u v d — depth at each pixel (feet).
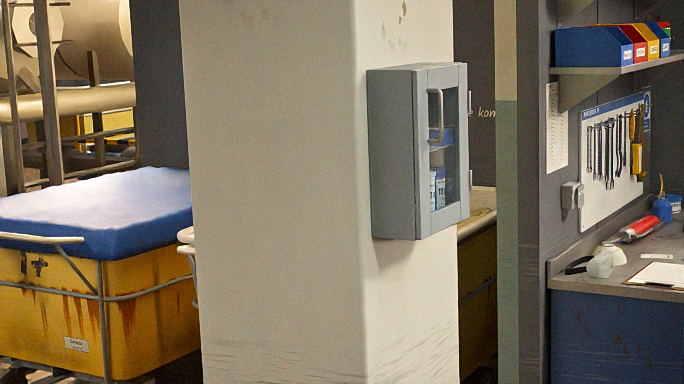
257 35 7.519
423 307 8.290
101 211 16.166
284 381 7.949
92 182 17.707
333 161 7.367
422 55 8.005
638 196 14.394
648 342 10.806
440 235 8.484
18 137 18.501
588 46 10.726
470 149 16.283
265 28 7.472
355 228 7.369
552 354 11.399
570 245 11.931
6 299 15.231
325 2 7.174
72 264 13.750
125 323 14.173
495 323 14.710
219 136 7.863
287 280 7.765
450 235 8.654
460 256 13.144
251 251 7.896
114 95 26.438
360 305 7.463
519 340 11.343
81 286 14.267
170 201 16.880
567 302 11.200
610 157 12.815
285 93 7.480
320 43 7.252
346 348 7.591
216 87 7.797
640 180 14.094
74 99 25.258
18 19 23.883
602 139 12.631
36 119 24.416
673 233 13.150
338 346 7.626
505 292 11.330
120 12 27.784
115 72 28.785
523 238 11.108
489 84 15.925
